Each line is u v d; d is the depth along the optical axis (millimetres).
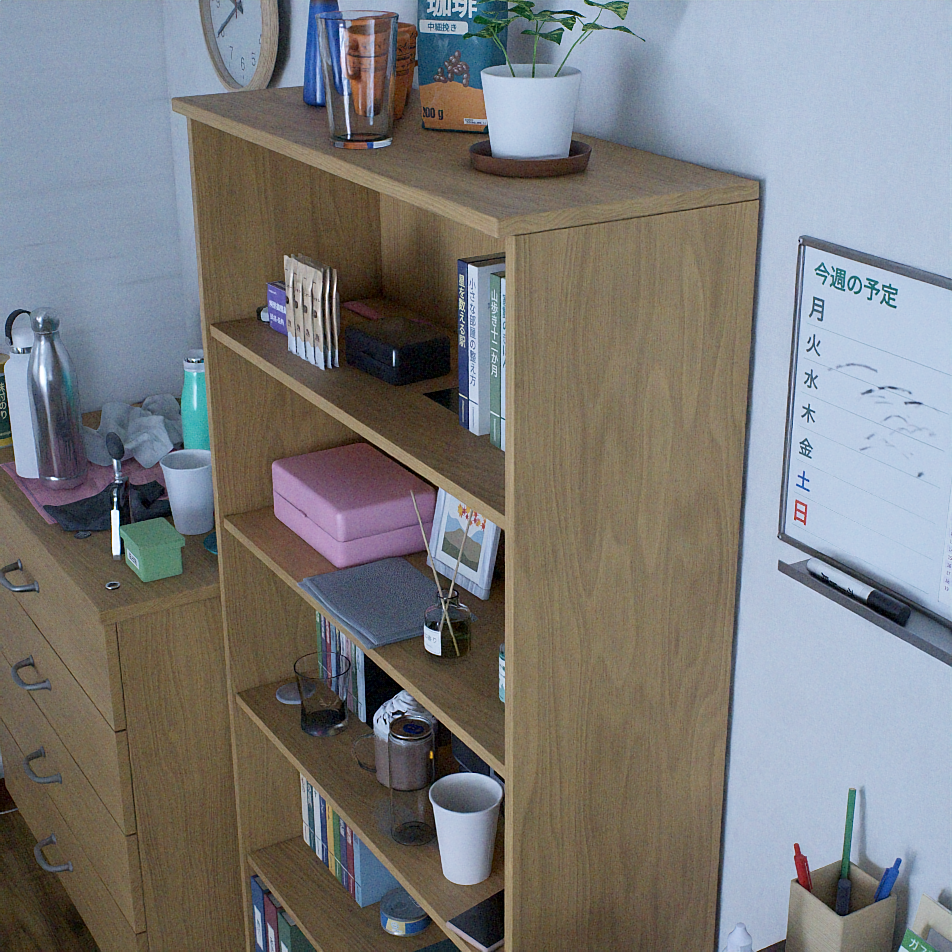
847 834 1615
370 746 2241
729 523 1688
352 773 2177
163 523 2394
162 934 2501
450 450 1728
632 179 1571
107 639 2286
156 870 2456
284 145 1780
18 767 3024
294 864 2460
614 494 1593
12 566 2650
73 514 2542
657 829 1784
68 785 2680
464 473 1667
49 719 2707
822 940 1570
